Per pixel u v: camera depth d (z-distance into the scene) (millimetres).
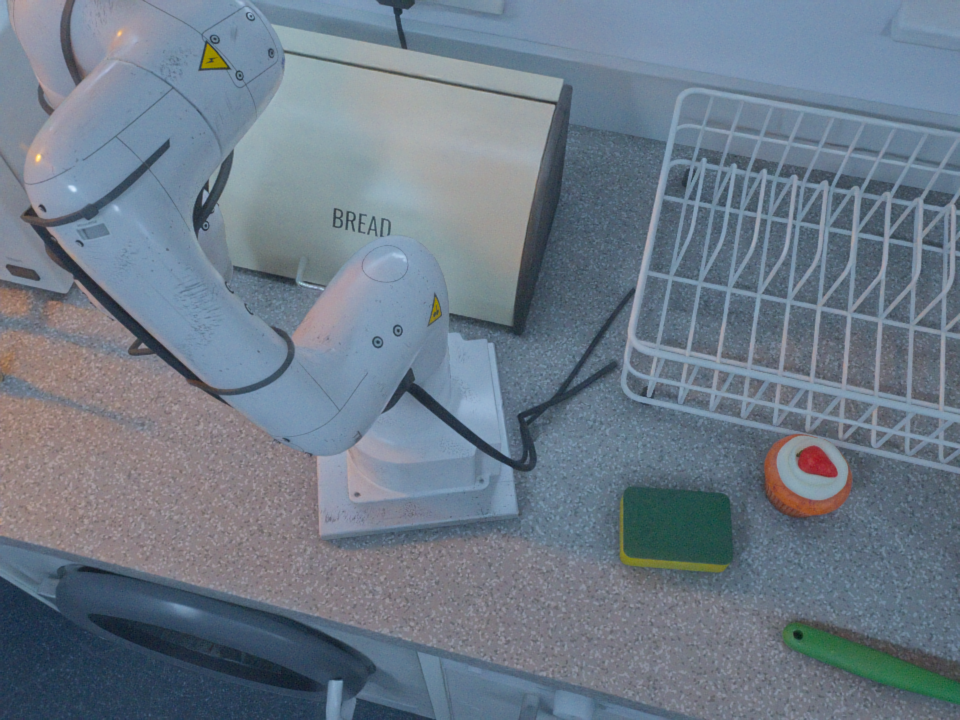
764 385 806
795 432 876
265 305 972
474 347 844
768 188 1046
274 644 1128
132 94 482
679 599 825
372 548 847
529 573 836
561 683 800
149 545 849
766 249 978
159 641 1403
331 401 586
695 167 1061
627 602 823
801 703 784
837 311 944
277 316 966
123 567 844
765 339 952
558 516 861
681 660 800
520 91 889
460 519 845
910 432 903
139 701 1650
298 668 1158
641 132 1077
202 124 502
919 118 969
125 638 1371
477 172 874
